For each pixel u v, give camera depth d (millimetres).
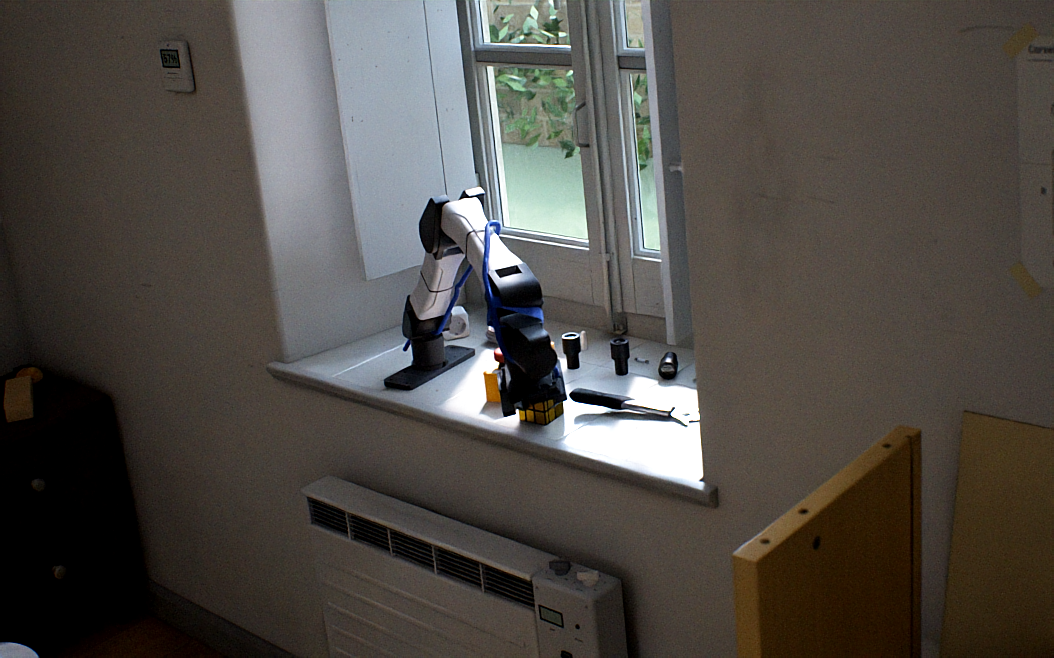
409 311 2551
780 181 1822
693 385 2430
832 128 1745
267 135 2621
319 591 2698
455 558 2374
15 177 3304
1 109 3255
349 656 2692
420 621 2492
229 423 2946
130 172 2924
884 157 1707
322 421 2703
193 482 3133
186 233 2841
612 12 2483
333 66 2563
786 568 1427
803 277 1842
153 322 3042
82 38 2905
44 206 3242
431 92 2697
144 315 3061
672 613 2198
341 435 2673
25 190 3287
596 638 2182
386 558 2506
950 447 1763
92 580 3289
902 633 1671
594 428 2297
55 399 3255
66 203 3161
